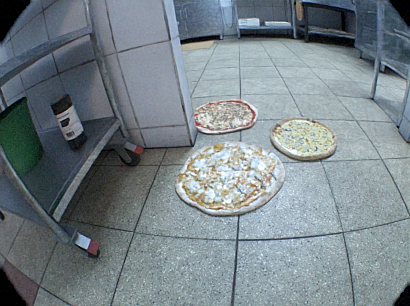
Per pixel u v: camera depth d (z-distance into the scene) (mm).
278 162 722
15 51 601
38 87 743
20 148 503
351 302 317
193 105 1177
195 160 793
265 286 415
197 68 1778
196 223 588
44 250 519
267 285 416
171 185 718
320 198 586
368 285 333
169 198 674
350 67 1588
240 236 537
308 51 2072
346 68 1557
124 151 762
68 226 455
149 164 822
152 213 632
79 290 419
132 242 553
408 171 569
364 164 655
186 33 2984
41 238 560
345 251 432
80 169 499
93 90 746
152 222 605
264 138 856
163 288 439
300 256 458
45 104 806
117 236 572
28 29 537
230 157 781
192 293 424
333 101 1054
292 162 728
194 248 525
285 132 856
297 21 3027
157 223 601
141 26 577
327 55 1935
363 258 398
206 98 1230
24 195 300
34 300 355
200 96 1265
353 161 678
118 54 645
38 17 509
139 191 713
